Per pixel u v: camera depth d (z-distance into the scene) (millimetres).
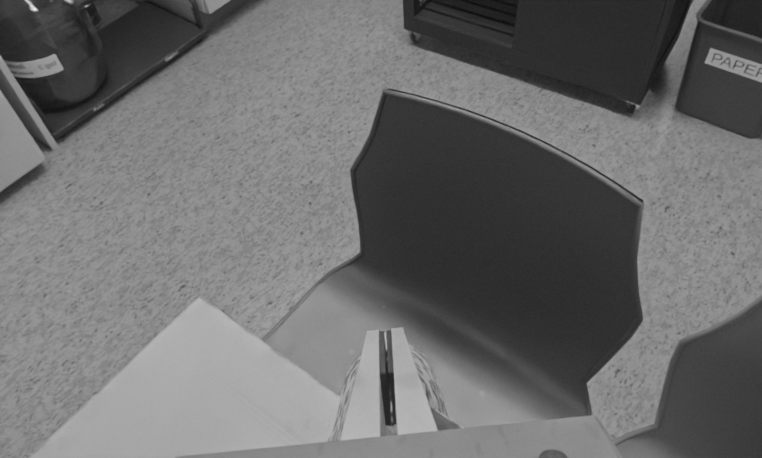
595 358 812
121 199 1782
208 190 1784
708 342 689
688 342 696
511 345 907
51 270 1643
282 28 2241
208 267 1621
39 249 1687
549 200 741
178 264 1632
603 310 767
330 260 1613
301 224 1690
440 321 958
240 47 2186
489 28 1982
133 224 1723
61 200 1792
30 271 1644
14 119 1701
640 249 1581
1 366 1479
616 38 1698
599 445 139
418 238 926
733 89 1711
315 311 977
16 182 1846
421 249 936
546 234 773
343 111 1956
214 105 2007
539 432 146
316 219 1698
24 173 1797
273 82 2060
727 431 761
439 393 376
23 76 1849
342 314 979
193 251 1655
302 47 2166
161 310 1549
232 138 1909
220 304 1550
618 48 1715
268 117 1958
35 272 1641
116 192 1799
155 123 1970
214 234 1686
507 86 1985
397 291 982
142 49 2142
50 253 1677
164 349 643
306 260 1617
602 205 687
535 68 1910
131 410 605
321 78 2059
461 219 855
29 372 1466
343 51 2140
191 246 1665
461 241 884
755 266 1533
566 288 798
